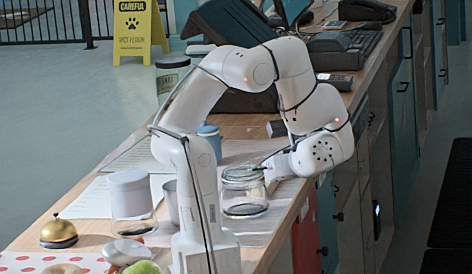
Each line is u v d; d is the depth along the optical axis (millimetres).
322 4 5017
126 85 8009
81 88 8038
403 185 5014
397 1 4975
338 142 2471
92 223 2738
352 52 3872
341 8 4654
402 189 4980
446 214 5198
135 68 8470
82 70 8556
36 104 7728
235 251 2326
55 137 6944
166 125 2399
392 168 4810
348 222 4069
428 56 6376
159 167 3082
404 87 5089
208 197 2326
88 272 2458
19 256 2578
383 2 4981
